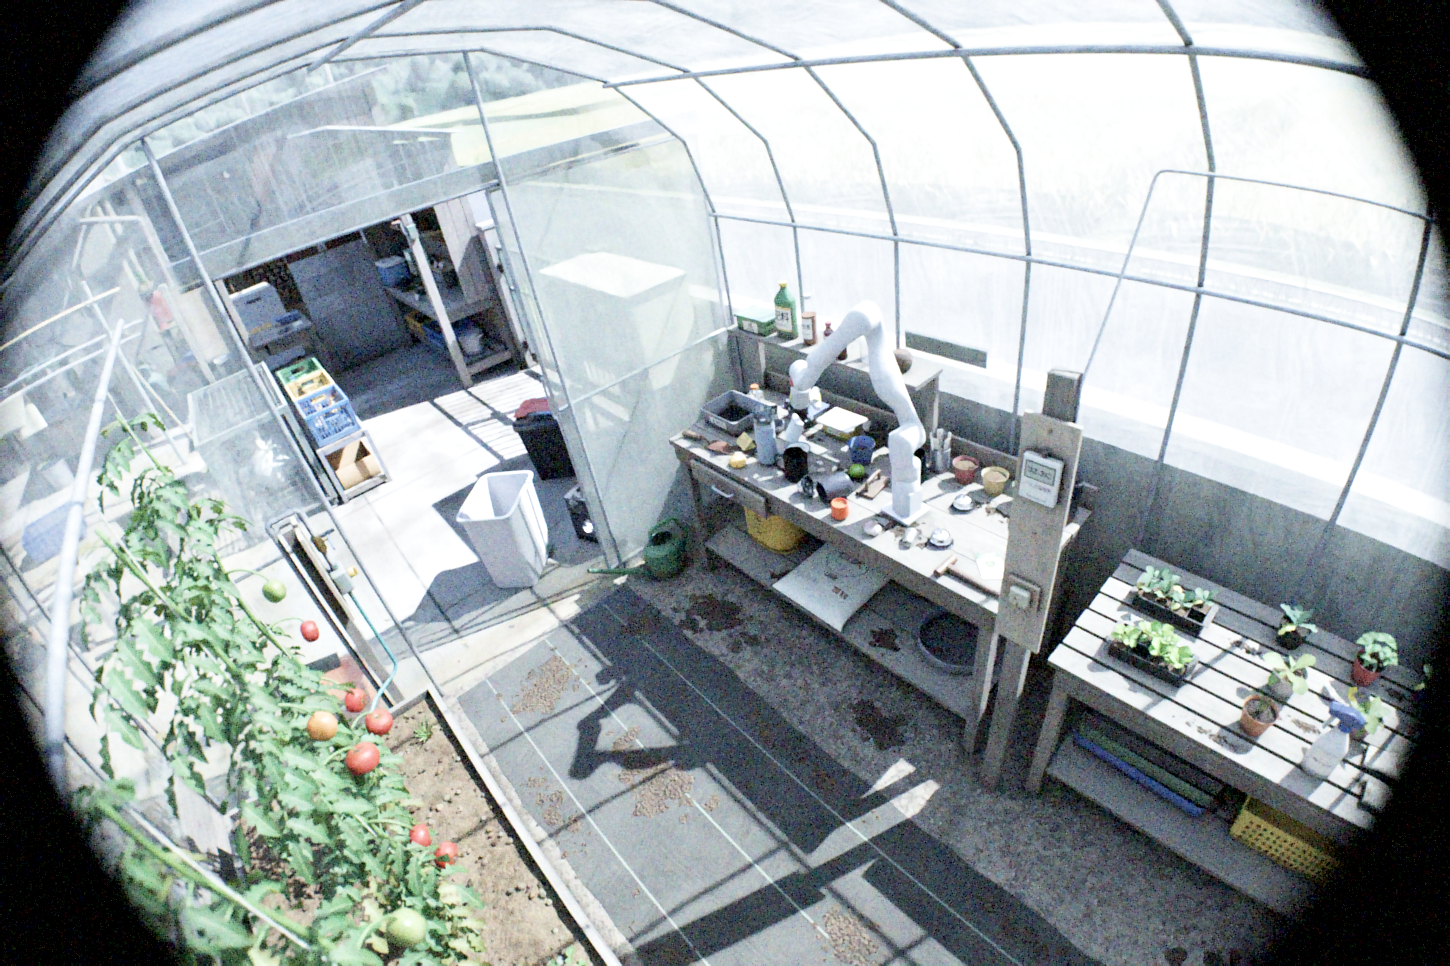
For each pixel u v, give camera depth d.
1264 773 1.376
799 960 1.824
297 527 2.052
